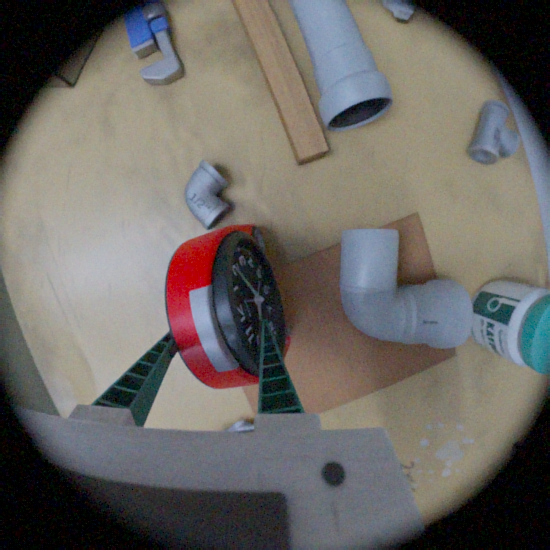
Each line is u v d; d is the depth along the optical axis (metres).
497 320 0.231
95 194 0.251
